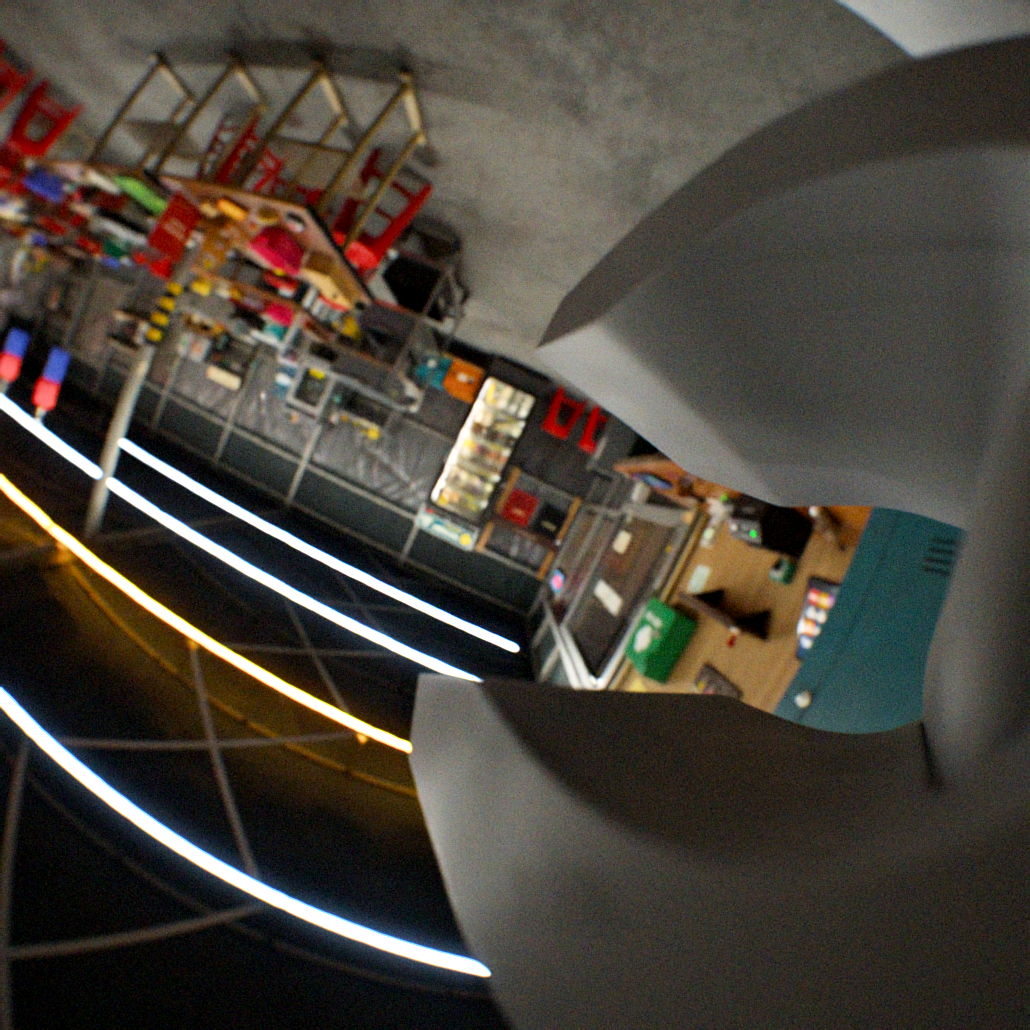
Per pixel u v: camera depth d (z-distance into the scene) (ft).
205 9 2.361
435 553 15.391
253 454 15.163
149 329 5.959
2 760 2.630
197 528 9.897
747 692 3.535
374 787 5.878
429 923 3.583
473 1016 2.599
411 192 5.718
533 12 2.131
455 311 8.744
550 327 0.222
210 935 2.569
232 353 14.832
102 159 6.748
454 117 3.759
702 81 2.209
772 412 0.179
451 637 12.921
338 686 7.825
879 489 0.204
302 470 14.998
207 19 2.522
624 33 2.067
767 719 0.216
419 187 5.504
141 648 5.841
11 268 11.960
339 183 3.471
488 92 3.227
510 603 15.484
